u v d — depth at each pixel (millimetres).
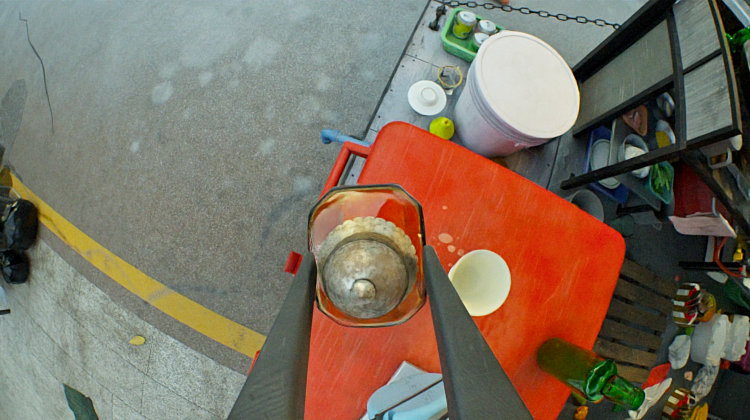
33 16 1492
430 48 1082
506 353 462
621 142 824
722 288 1037
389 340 461
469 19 973
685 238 1051
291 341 100
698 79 414
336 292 119
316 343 460
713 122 368
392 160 480
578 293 470
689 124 449
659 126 802
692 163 477
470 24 981
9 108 1419
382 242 125
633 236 1046
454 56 1082
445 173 480
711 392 988
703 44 384
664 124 783
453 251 472
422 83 983
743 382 800
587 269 473
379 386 456
